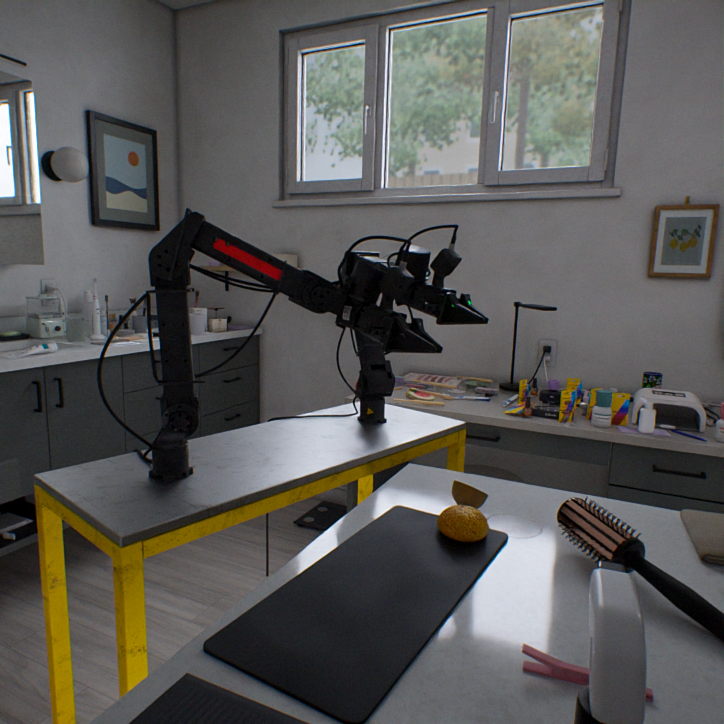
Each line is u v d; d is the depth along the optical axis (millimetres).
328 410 1476
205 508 857
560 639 590
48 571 985
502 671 540
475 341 2608
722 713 495
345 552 752
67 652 1028
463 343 2634
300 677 519
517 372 2544
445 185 2617
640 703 282
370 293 992
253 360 3103
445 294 1044
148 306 903
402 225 2685
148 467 1024
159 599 2126
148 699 493
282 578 693
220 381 2867
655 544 807
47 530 975
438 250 2625
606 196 2280
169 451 952
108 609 2055
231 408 2968
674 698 511
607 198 2292
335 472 1063
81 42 2607
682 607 626
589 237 2340
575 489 2503
